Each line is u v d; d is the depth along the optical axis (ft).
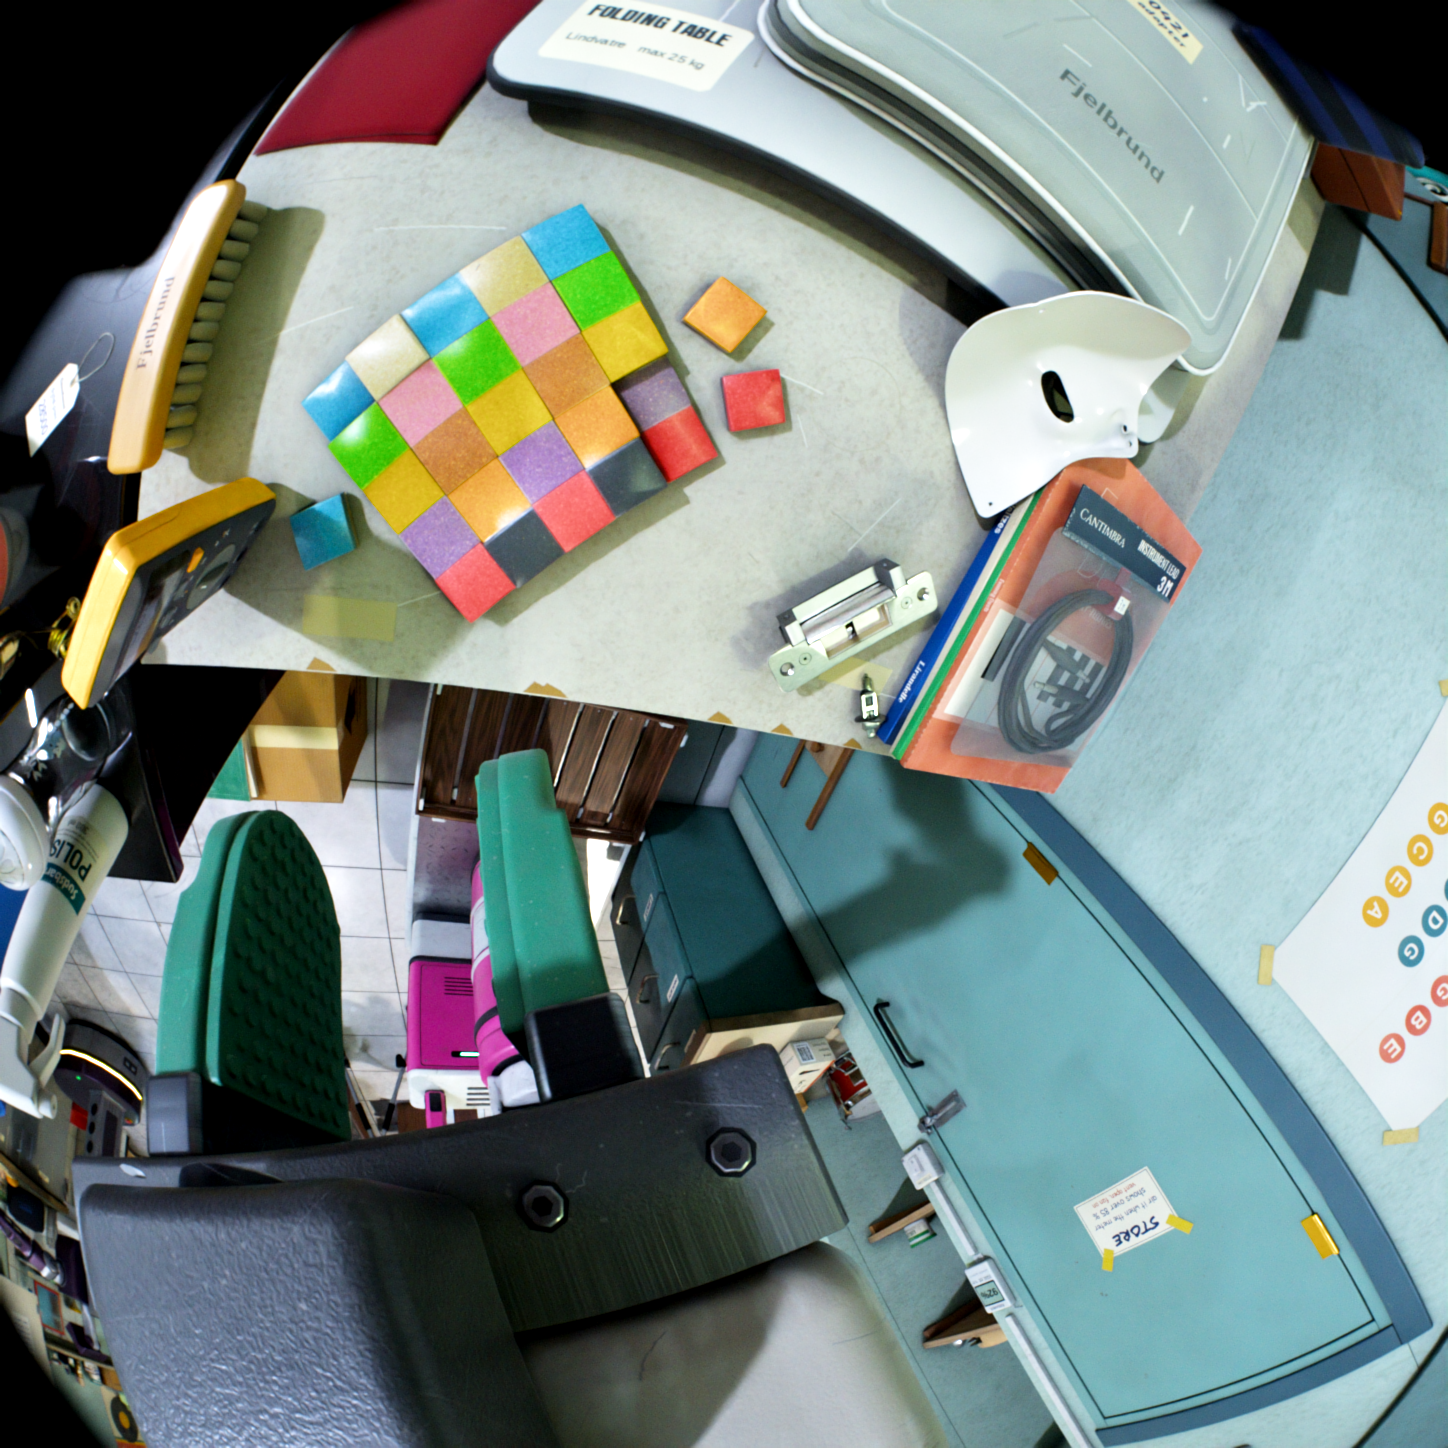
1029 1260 2.382
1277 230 0.435
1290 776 1.659
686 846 4.892
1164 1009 2.053
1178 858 2.070
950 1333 3.174
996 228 0.566
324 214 0.230
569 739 3.533
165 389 0.222
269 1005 0.176
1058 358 0.789
